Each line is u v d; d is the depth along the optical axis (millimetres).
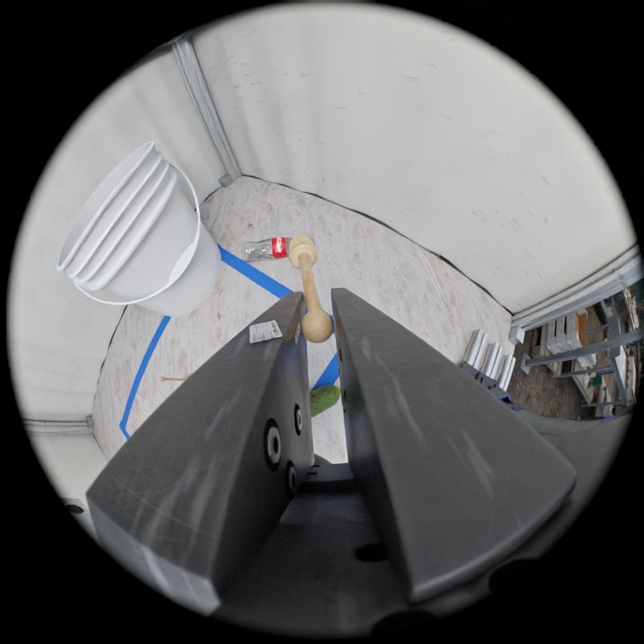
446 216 353
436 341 418
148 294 300
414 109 182
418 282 456
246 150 468
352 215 514
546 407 986
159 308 367
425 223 409
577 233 125
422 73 105
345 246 486
